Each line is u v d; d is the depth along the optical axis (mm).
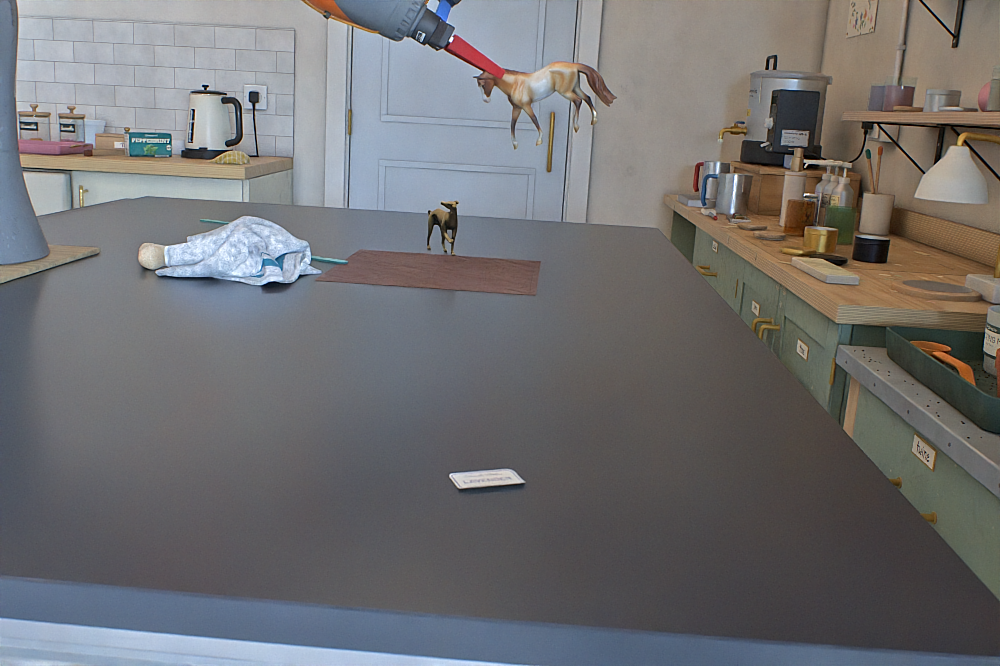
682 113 3370
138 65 3399
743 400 911
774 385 970
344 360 971
